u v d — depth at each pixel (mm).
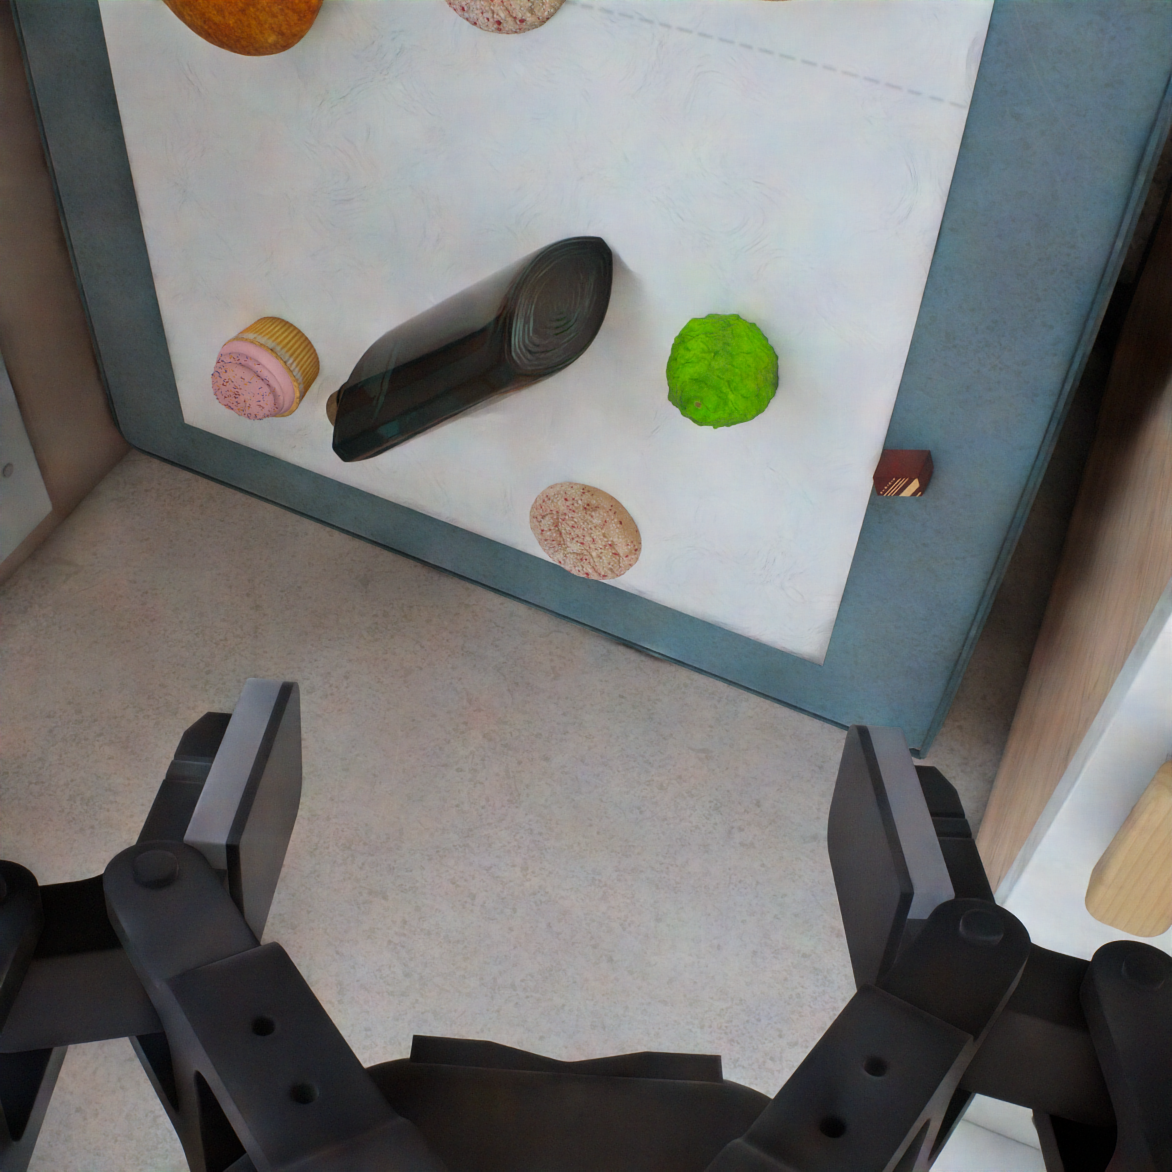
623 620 903
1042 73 525
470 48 642
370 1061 782
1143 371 871
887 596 777
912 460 688
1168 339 773
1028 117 541
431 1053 129
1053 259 582
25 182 879
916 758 936
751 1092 128
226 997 124
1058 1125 147
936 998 138
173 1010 126
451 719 947
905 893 154
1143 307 1049
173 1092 142
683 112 616
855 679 839
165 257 853
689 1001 814
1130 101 515
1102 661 592
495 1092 125
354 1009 803
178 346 912
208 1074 120
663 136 630
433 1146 118
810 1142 115
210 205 801
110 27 732
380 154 715
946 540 727
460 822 893
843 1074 122
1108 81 514
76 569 1026
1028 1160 733
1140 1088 127
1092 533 855
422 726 942
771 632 844
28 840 869
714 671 899
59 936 142
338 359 848
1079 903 563
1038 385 632
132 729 931
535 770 921
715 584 836
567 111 644
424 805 900
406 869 868
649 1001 813
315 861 869
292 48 689
